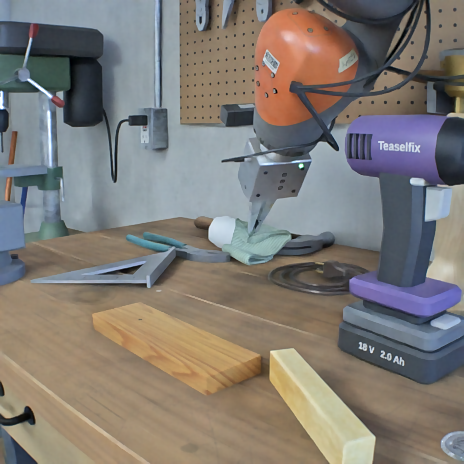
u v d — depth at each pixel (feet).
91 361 1.626
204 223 3.705
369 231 3.146
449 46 2.530
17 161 6.493
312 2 3.065
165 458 1.128
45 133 4.358
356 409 1.330
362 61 2.071
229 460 1.123
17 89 3.997
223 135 3.876
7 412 2.216
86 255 3.008
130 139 4.686
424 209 1.481
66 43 4.157
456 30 2.486
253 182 2.547
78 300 2.216
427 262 1.559
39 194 6.148
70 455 1.789
